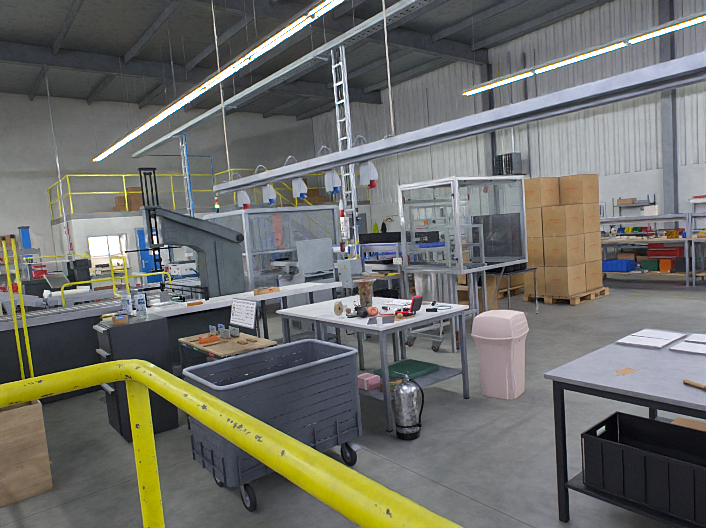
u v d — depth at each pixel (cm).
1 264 1604.3
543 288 892.1
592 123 1340.2
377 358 620.2
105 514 311.8
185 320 562.7
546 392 458.3
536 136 1472.8
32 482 341.2
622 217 1024.1
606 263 1078.1
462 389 484.4
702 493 217.5
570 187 894.6
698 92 1148.1
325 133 2260.5
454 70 1668.0
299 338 620.3
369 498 36.6
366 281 465.3
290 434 313.9
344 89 695.9
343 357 337.7
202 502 316.6
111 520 304.5
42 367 539.3
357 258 716.3
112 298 1341.5
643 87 215.7
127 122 1828.4
